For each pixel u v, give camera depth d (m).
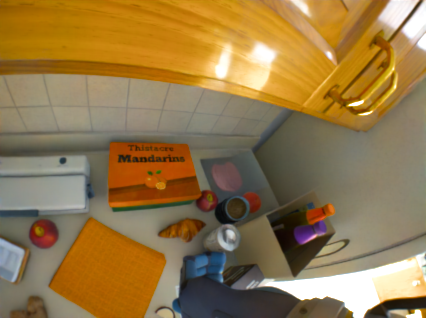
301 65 0.112
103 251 0.353
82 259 0.315
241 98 0.570
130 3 0.053
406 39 0.102
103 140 0.498
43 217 0.329
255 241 0.425
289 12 0.077
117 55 0.070
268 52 0.096
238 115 0.646
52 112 0.352
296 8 0.079
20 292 0.192
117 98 0.410
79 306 0.244
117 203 0.383
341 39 0.105
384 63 0.128
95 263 0.325
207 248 0.471
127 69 0.097
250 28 0.079
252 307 0.072
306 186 0.650
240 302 0.078
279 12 0.074
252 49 0.091
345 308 0.051
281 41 0.090
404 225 0.302
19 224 0.281
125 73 0.099
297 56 0.104
